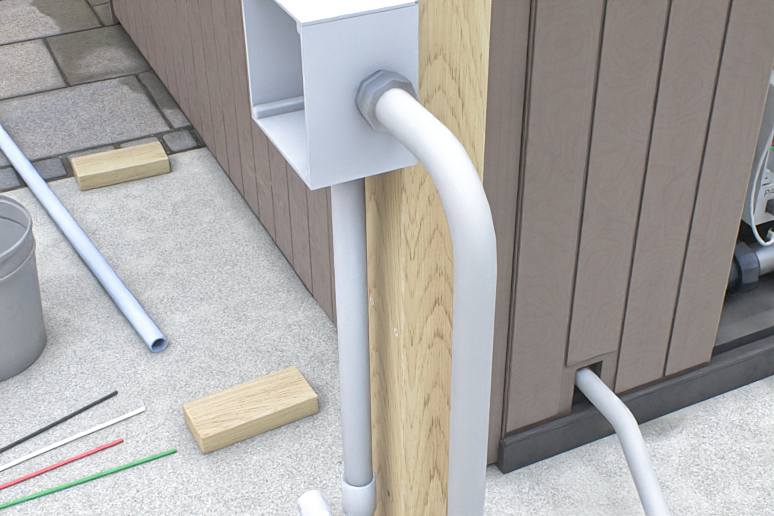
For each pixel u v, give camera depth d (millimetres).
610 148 1379
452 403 881
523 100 1286
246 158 2131
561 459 1652
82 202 2297
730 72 1401
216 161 2436
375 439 1278
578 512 1564
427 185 1012
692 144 1441
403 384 1141
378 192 1059
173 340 1905
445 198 791
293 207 1916
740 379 1767
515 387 1546
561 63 1271
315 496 1496
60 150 2489
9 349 1792
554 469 1635
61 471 1646
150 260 2113
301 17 839
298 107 1032
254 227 2206
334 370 1832
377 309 1151
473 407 870
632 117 1367
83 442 1697
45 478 1634
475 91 979
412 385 1147
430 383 1157
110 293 1991
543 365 1547
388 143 928
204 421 1677
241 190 2235
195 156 2456
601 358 1603
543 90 1281
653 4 1285
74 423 1733
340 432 1707
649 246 1511
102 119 2616
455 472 918
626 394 1677
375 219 1087
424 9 911
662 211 1485
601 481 1613
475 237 785
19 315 1779
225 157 2290
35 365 1854
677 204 1491
